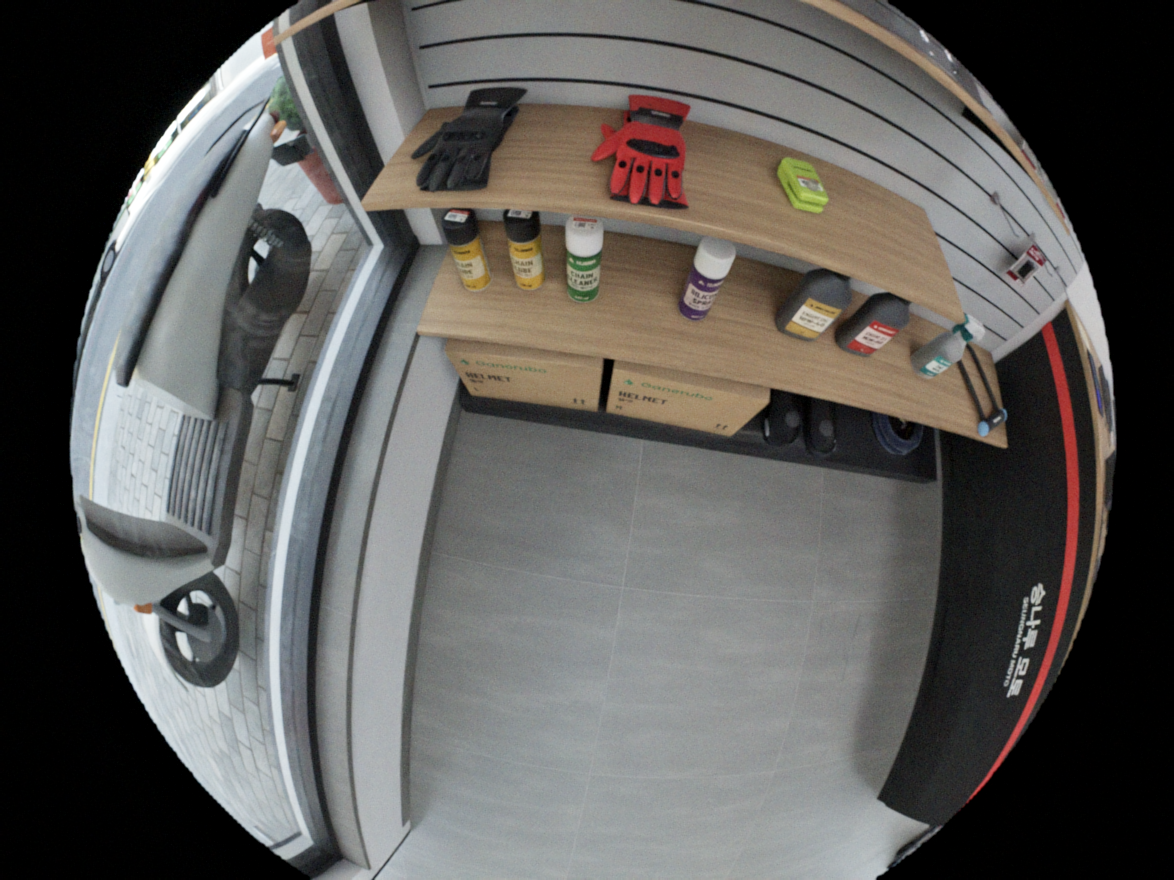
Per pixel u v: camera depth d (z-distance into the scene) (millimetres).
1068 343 508
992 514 900
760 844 847
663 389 961
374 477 738
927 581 1131
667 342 824
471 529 1161
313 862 295
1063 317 514
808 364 825
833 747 969
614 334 825
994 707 532
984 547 907
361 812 576
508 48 457
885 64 301
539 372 972
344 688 617
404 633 970
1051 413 633
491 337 817
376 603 808
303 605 628
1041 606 518
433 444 1081
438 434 1108
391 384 789
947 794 448
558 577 1133
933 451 1184
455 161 484
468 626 1084
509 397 1159
